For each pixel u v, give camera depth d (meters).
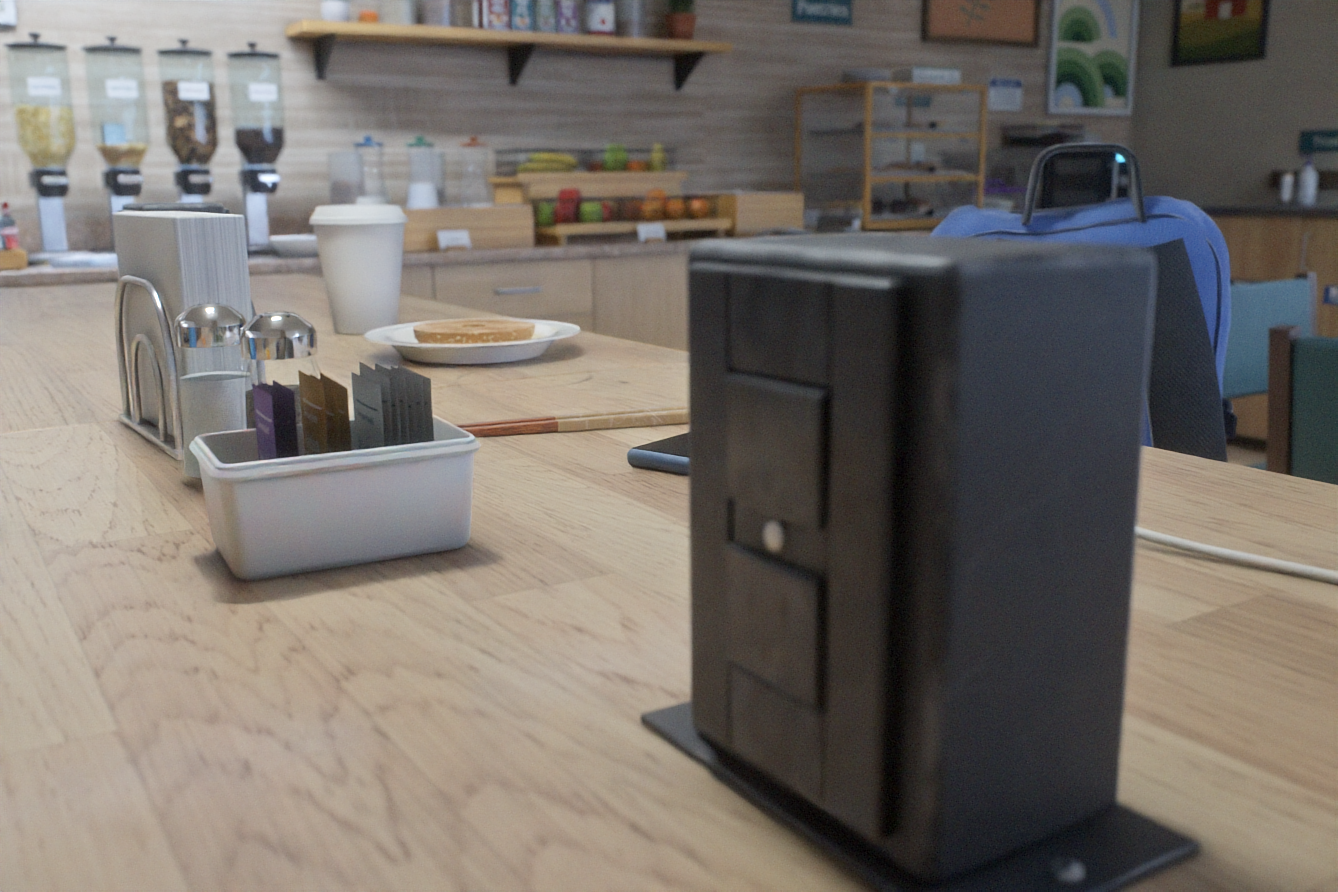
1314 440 1.874
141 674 0.374
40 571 0.475
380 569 0.472
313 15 3.757
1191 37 5.465
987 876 0.255
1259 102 5.245
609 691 0.357
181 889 0.260
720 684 0.296
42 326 1.296
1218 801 0.291
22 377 0.954
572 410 0.790
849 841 0.269
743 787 0.295
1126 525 0.262
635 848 0.273
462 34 3.806
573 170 3.964
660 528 0.522
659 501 0.566
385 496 0.473
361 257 1.167
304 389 0.495
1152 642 0.389
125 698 0.356
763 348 0.265
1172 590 0.437
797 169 4.544
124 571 0.473
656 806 0.291
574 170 4.307
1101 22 5.545
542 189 3.833
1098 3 5.514
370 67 3.874
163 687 0.364
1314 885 0.256
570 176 3.875
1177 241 0.964
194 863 0.270
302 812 0.291
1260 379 2.753
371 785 0.303
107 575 0.469
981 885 0.252
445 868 0.266
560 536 0.512
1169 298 0.964
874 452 0.238
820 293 0.247
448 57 4.001
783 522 0.268
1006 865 0.259
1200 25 5.421
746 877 0.262
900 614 0.246
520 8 3.926
